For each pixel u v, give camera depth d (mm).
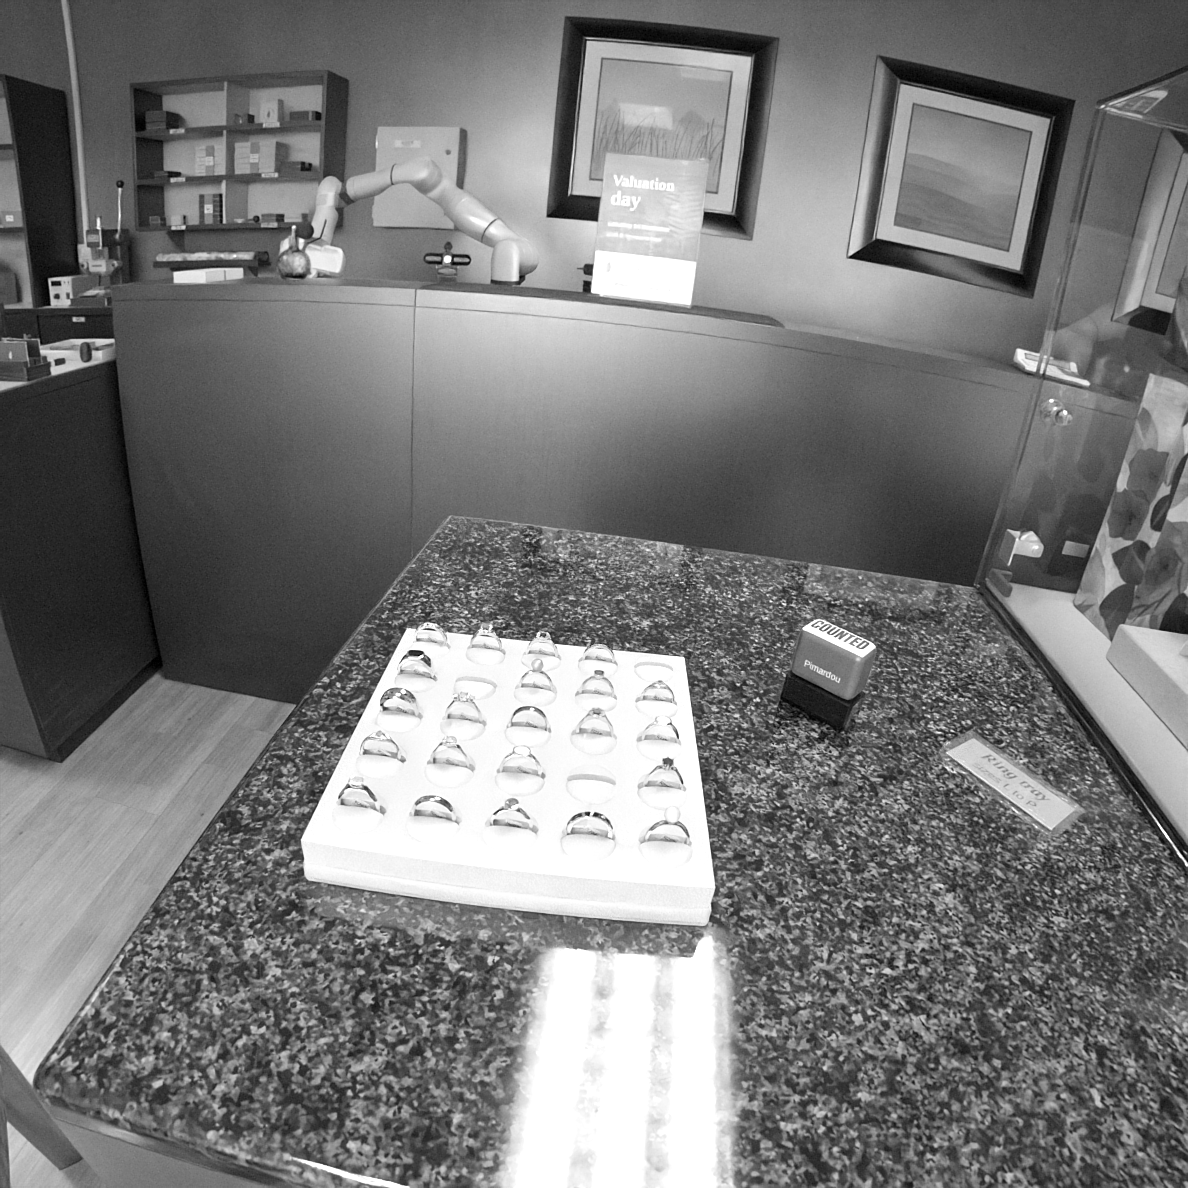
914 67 2263
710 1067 248
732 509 1529
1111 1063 245
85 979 1073
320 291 1406
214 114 2568
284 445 1567
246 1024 240
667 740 384
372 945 283
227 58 2469
